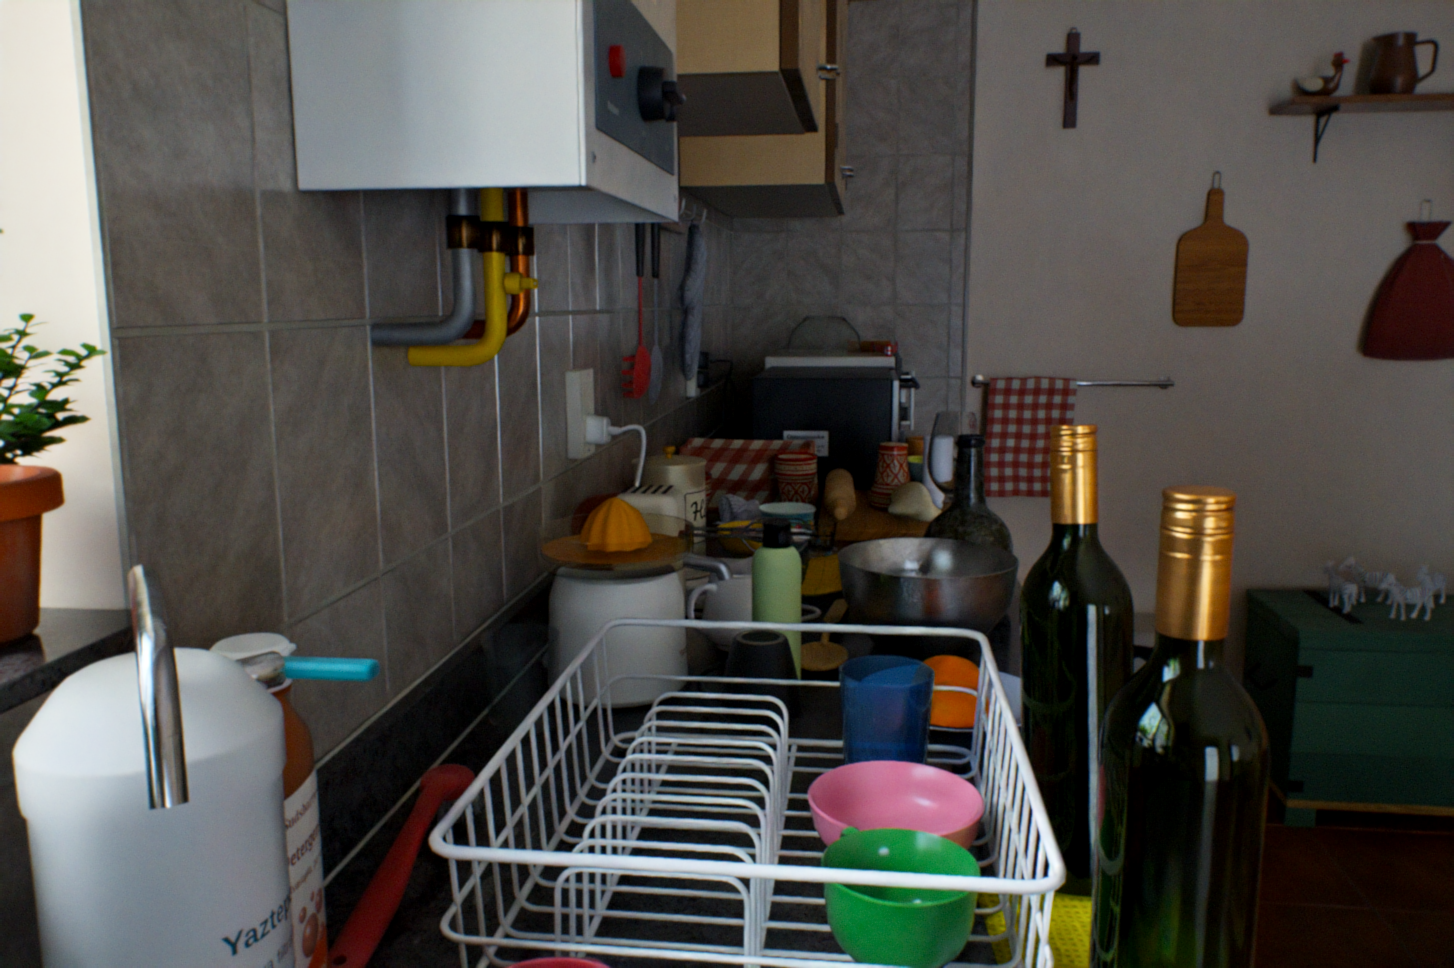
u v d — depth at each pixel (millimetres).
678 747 948
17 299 583
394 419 925
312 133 752
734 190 2337
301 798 582
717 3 1117
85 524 598
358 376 858
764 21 1114
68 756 415
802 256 3126
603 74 769
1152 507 3112
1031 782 637
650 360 1718
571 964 516
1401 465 3010
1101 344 3060
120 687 431
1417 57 2850
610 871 596
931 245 3077
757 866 544
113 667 449
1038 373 3094
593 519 1122
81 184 568
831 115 2195
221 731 436
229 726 439
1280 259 2968
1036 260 3048
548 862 556
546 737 777
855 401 2251
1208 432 3061
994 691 823
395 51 737
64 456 594
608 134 787
